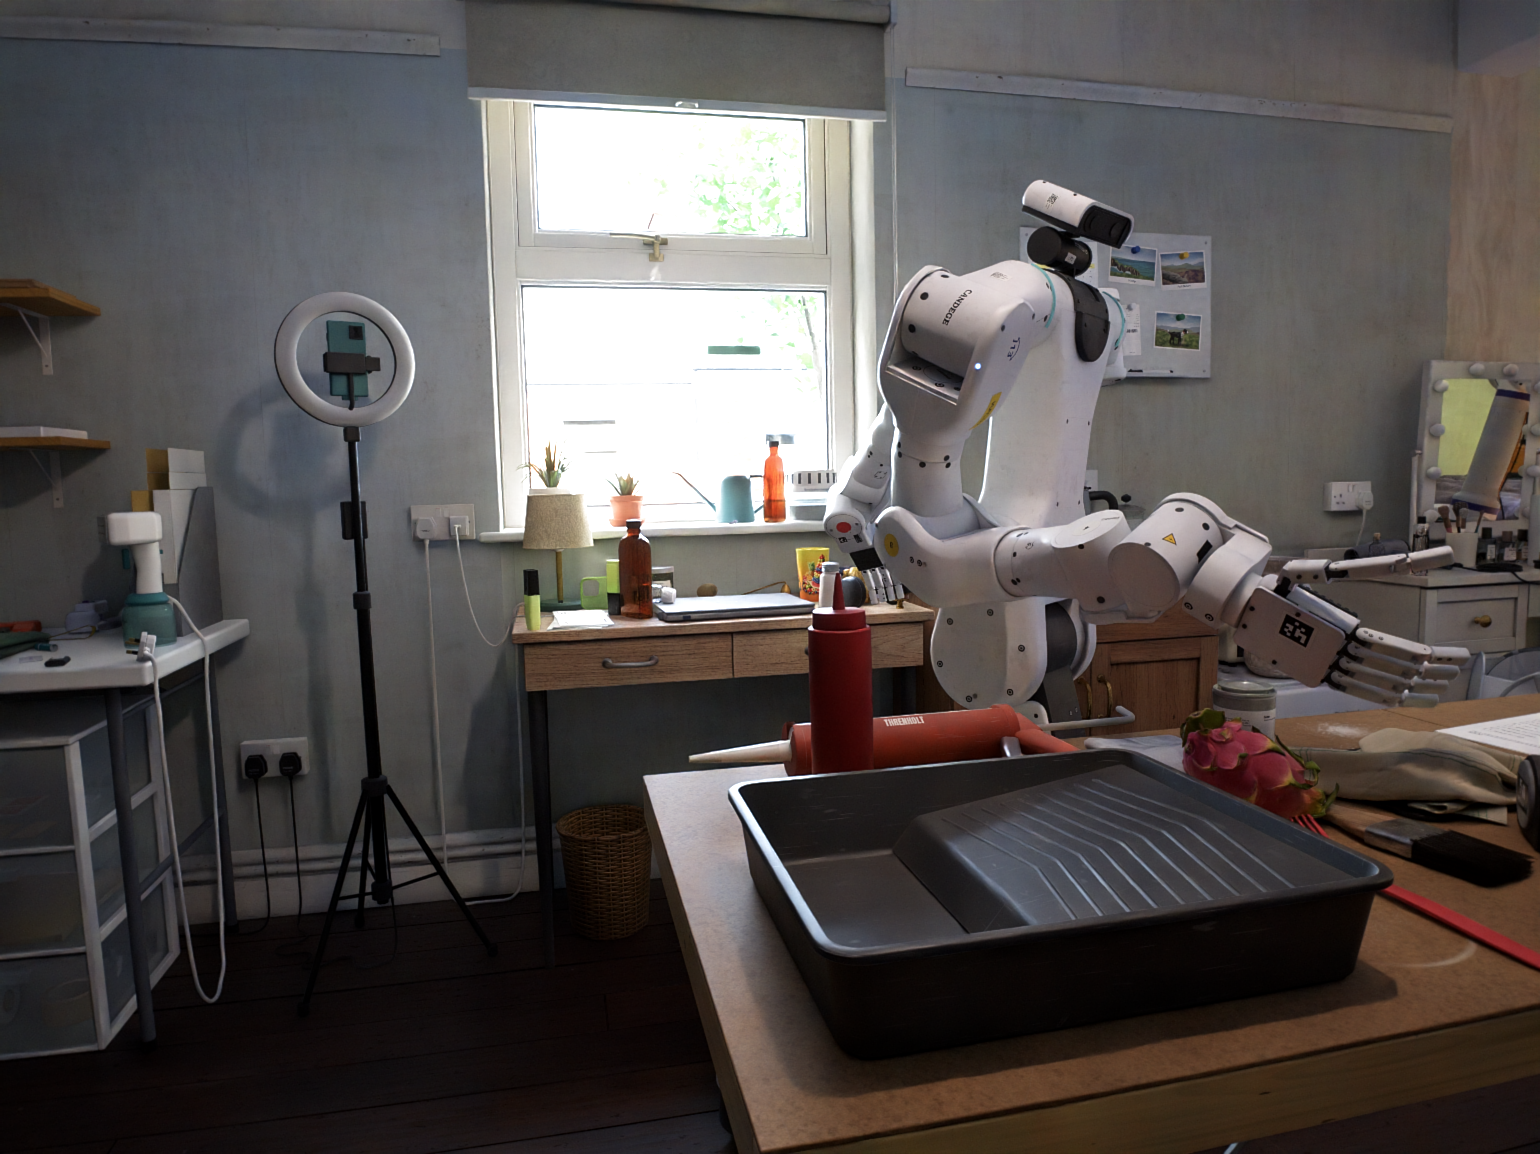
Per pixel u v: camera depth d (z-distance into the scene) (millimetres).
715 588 2383
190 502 2048
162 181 2124
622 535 2374
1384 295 2840
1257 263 2736
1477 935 567
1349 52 2742
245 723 2266
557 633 1927
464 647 2360
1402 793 788
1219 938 504
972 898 618
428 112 2232
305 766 2272
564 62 2269
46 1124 1531
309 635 2280
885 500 1851
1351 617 797
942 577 1139
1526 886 644
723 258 2608
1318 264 2781
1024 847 657
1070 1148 445
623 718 2461
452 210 2263
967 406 1079
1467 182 2870
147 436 2166
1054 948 482
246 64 2139
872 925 615
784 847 720
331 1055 1730
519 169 2486
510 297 2499
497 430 2438
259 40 2133
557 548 2171
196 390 2179
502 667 2384
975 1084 453
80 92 2072
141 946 1723
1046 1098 441
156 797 2054
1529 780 709
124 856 1700
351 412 1952
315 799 2316
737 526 2435
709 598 2218
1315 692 2279
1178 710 2321
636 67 2305
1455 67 2826
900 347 1140
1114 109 2600
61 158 2076
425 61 2220
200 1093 1617
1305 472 2833
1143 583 903
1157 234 2651
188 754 2245
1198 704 2326
